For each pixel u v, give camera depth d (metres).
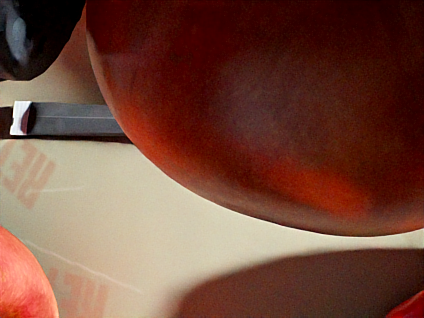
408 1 0.073
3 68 0.086
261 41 0.077
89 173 0.226
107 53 0.092
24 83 0.245
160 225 0.211
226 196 0.098
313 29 0.075
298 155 0.084
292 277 0.190
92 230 0.222
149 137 0.095
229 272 0.199
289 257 0.192
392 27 0.074
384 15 0.073
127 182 0.219
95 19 0.093
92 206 0.224
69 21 0.104
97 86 0.230
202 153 0.090
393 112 0.078
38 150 0.238
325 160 0.083
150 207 0.214
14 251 0.192
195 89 0.083
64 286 0.224
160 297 0.208
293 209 0.094
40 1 0.092
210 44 0.080
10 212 0.239
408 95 0.076
